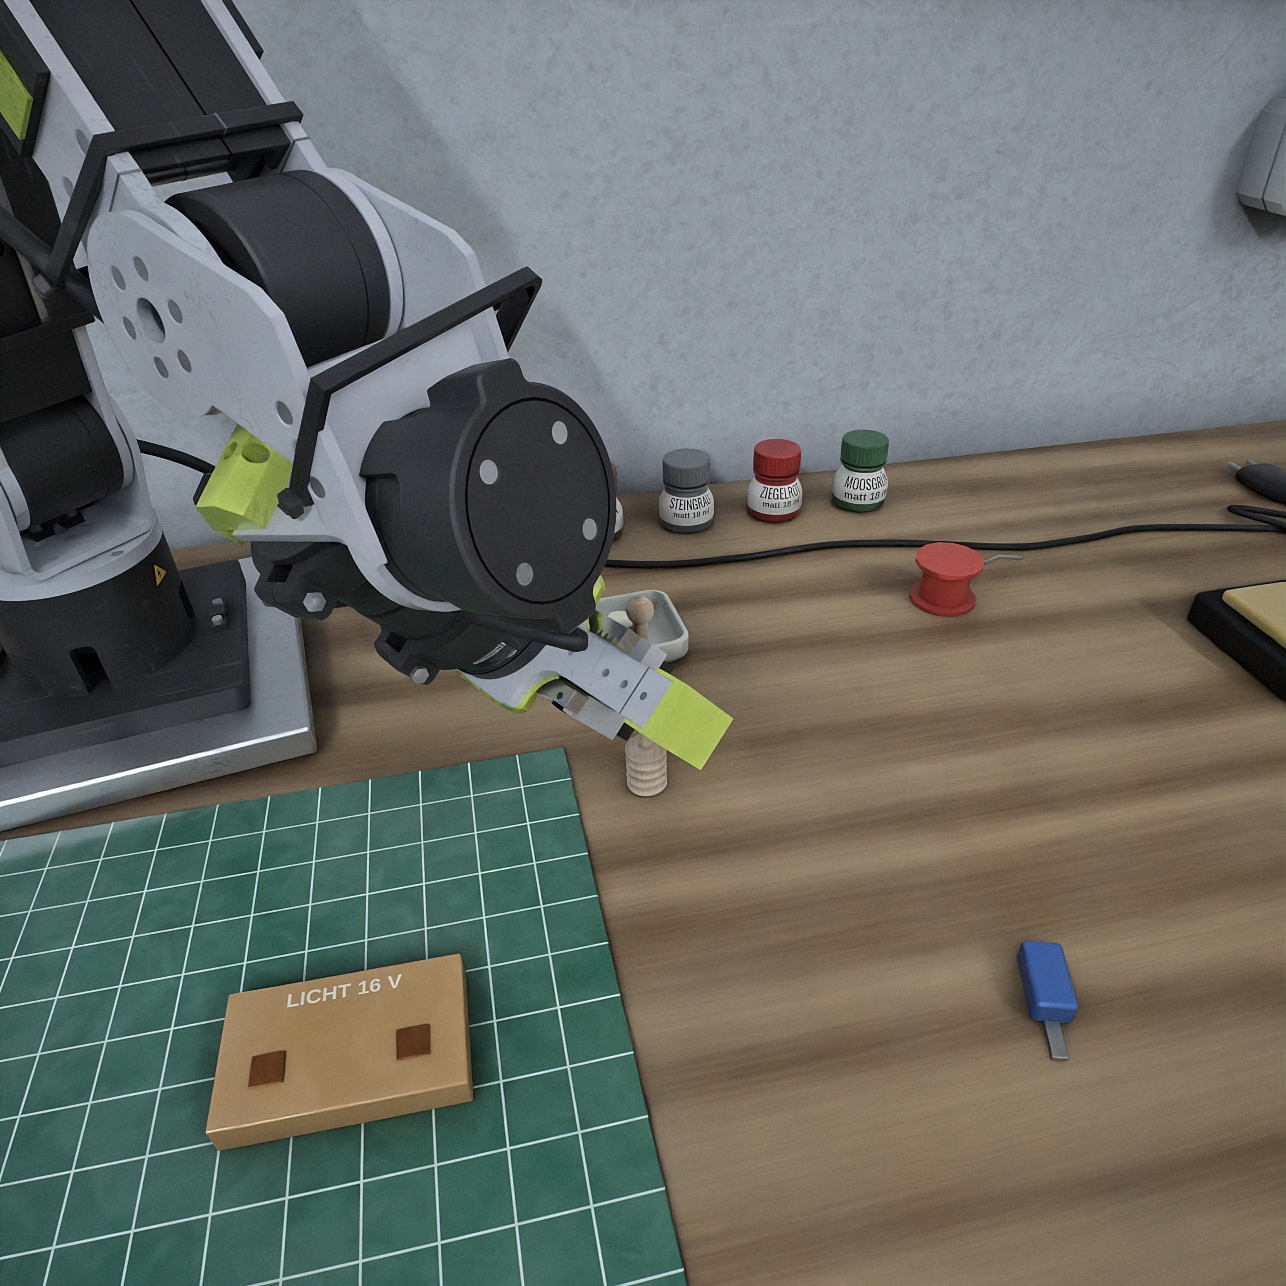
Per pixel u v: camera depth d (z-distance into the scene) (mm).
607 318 642
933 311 688
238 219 231
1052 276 691
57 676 456
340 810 440
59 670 454
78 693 463
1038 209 658
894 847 416
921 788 446
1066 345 728
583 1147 309
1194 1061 329
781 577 606
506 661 327
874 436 662
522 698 334
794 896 396
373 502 238
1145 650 531
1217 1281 271
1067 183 650
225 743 454
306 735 464
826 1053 337
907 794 443
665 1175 303
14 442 390
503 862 411
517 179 578
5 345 362
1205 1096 318
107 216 224
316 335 251
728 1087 327
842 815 433
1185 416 794
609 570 619
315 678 530
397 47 523
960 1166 302
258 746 457
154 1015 352
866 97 590
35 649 446
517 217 591
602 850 420
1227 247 705
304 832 429
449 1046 325
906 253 658
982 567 554
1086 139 634
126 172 222
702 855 416
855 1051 337
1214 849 409
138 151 227
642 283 633
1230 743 465
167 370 246
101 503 479
